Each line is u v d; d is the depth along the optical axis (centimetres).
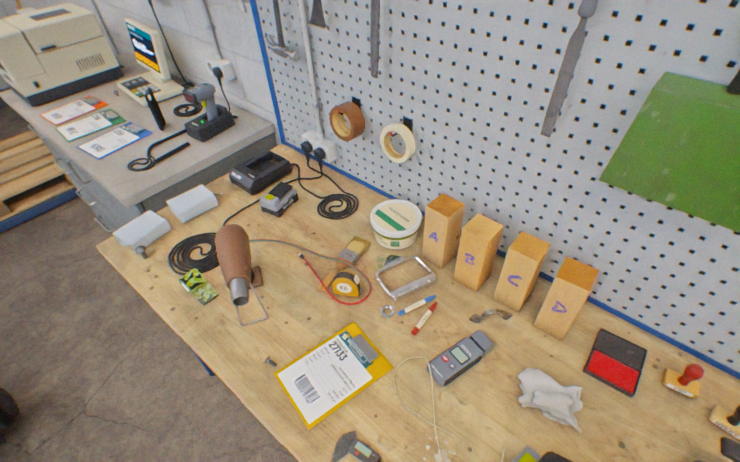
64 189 282.2
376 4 92.8
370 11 101.2
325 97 131.8
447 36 91.4
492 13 84.3
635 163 73.4
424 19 92.7
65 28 178.2
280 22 118.6
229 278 92.8
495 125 96.2
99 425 177.0
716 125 61.9
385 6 97.5
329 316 106.6
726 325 86.8
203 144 158.3
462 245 103.6
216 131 161.5
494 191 107.8
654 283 92.3
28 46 171.8
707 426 85.0
